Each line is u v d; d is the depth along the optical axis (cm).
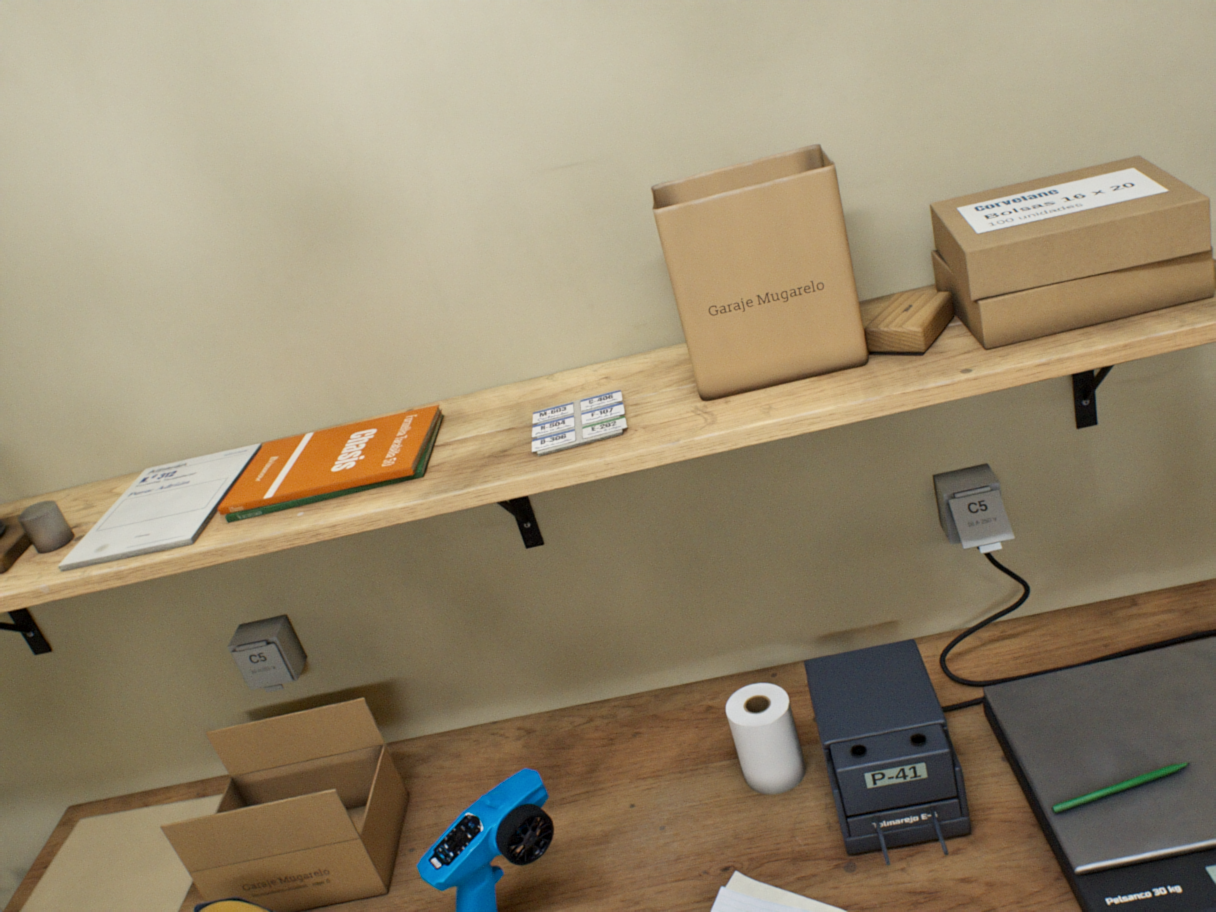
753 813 123.0
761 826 121.0
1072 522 134.9
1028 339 102.0
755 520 134.9
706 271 102.1
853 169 115.4
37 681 146.8
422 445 113.4
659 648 143.9
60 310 122.9
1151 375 125.9
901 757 108.1
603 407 112.2
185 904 133.0
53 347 124.9
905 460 131.1
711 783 128.7
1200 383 126.3
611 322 123.3
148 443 130.5
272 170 115.7
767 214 99.6
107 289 121.7
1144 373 125.8
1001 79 111.2
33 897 141.0
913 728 111.6
